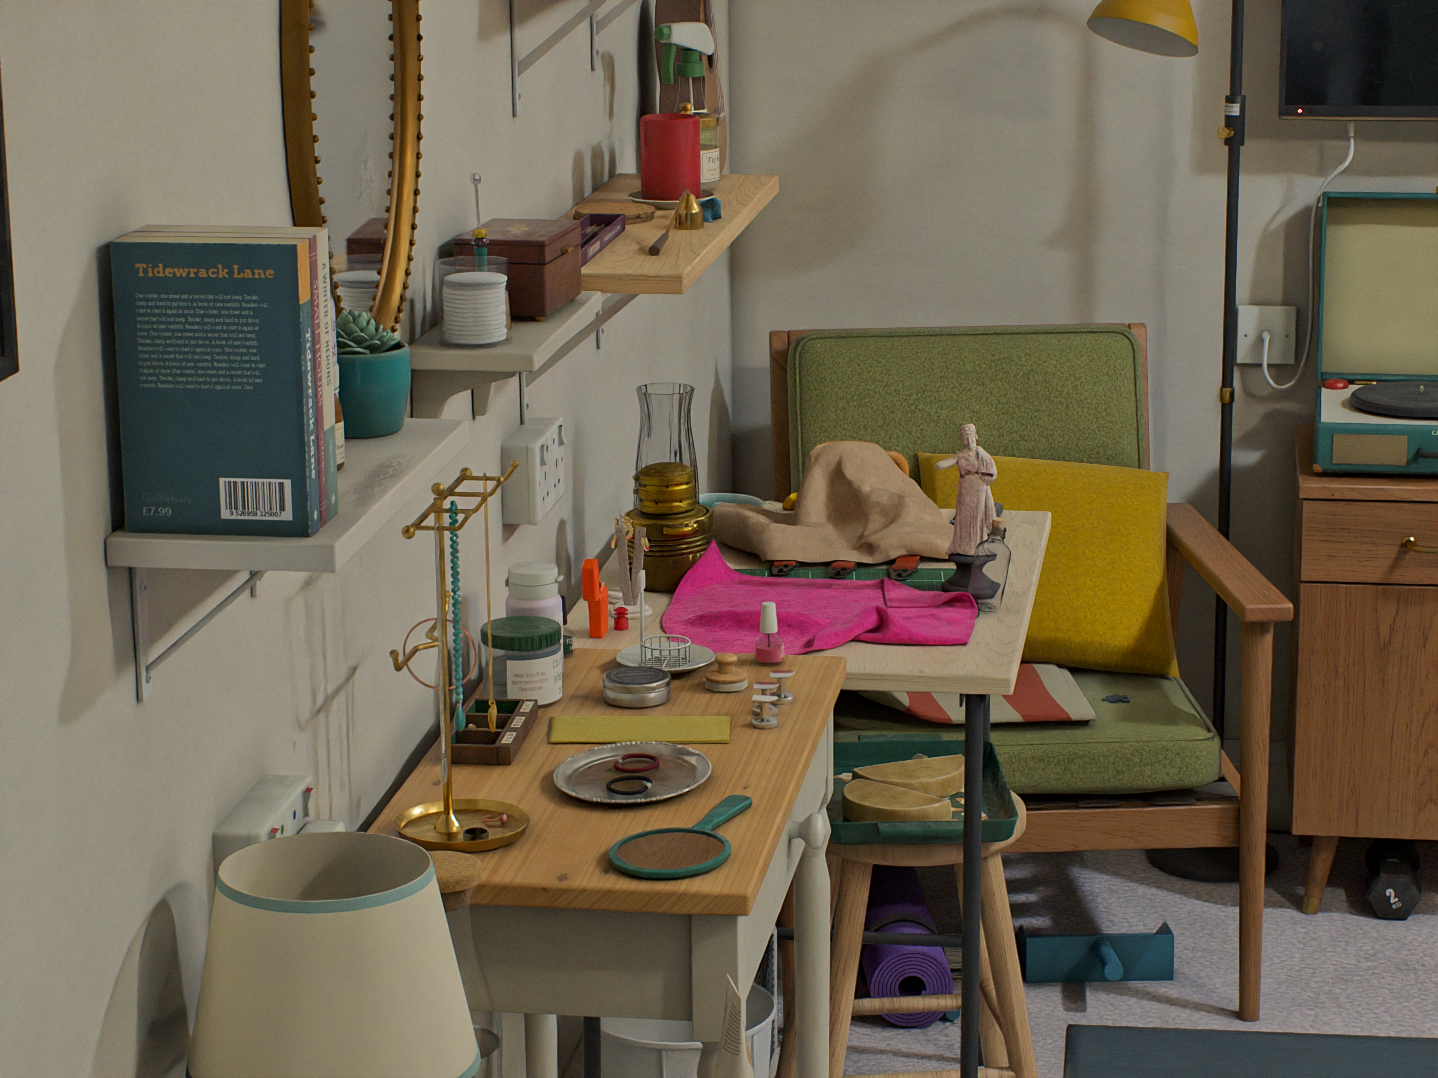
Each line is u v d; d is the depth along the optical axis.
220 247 2.206
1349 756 4.678
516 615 3.304
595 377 3.998
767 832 2.873
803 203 5.025
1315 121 4.883
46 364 2.133
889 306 5.044
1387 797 4.685
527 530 3.630
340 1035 2.312
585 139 3.896
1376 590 4.615
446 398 3.085
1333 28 4.747
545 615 3.302
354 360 2.519
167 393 2.236
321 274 2.253
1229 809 4.369
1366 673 4.646
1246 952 4.385
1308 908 4.787
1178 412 5.018
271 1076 2.317
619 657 3.361
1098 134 4.935
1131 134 4.928
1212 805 4.368
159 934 2.395
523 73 3.545
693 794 2.975
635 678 3.242
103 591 2.254
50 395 2.142
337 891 2.472
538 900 2.758
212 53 2.463
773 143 5.010
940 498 4.656
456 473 3.285
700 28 3.994
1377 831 4.699
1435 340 4.877
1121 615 4.541
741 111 5.005
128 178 2.282
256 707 2.621
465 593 3.339
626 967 2.788
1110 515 4.634
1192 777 4.337
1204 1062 4.268
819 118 4.990
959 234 5.002
